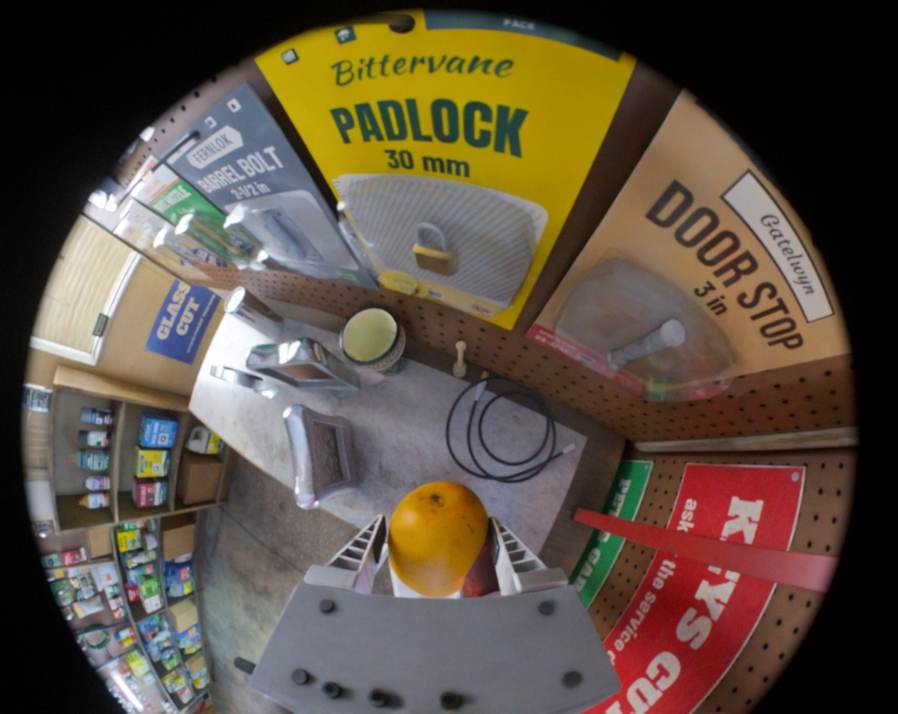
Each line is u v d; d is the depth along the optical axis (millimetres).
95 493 337
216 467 1166
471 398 389
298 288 307
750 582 76
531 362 275
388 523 381
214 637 1249
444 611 79
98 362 327
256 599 1266
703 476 206
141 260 353
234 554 1299
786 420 64
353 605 78
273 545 1290
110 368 414
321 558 1271
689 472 235
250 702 1161
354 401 398
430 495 153
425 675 53
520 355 277
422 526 137
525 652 59
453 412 389
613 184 53
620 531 234
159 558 820
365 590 112
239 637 1243
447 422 383
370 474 388
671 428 224
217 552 1307
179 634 896
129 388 520
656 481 305
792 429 60
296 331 415
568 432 377
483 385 378
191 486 979
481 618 75
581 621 67
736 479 147
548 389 328
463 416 388
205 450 1084
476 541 146
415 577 145
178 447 829
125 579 557
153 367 688
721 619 87
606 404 275
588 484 370
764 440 98
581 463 374
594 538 404
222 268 280
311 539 1282
